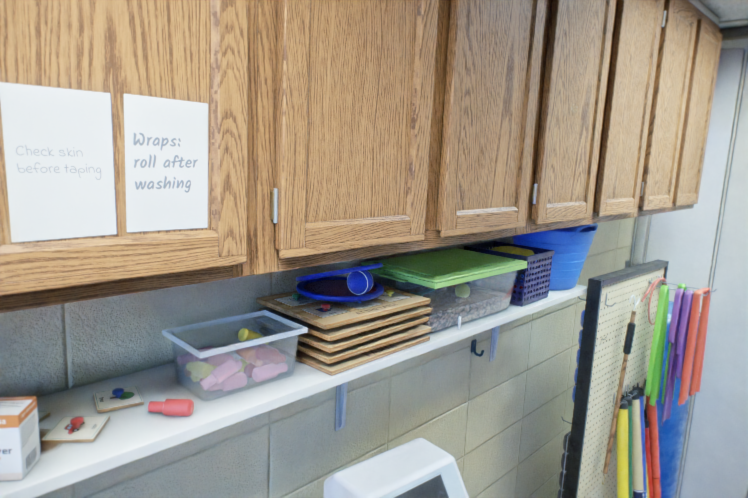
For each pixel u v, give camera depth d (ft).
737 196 8.248
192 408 2.721
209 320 3.525
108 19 1.867
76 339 2.949
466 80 3.394
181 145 2.119
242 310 3.698
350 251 2.947
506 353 6.533
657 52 5.676
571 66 4.382
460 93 3.332
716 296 8.579
